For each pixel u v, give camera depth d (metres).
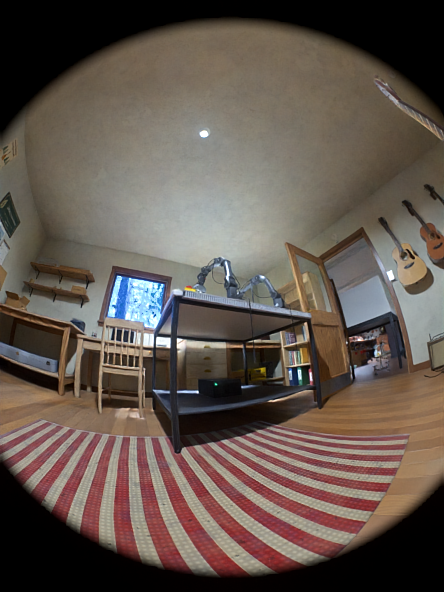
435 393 0.402
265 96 0.799
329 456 0.408
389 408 0.612
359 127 0.870
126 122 0.869
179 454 0.557
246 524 0.143
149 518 0.125
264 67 0.480
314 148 1.294
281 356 2.799
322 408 1.125
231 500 0.251
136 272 2.718
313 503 0.178
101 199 1.673
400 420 0.414
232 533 0.111
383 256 1.626
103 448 0.430
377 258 1.696
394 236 1.373
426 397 0.442
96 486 0.170
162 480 0.326
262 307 1.163
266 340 2.680
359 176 1.498
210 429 0.964
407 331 1.245
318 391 1.195
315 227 2.505
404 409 0.491
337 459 0.366
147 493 0.233
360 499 0.116
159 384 2.232
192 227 2.463
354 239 2.069
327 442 0.533
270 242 2.875
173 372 0.751
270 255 3.222
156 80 0.523
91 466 0.261
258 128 1.151
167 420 1.110
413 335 1.165
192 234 2.603
